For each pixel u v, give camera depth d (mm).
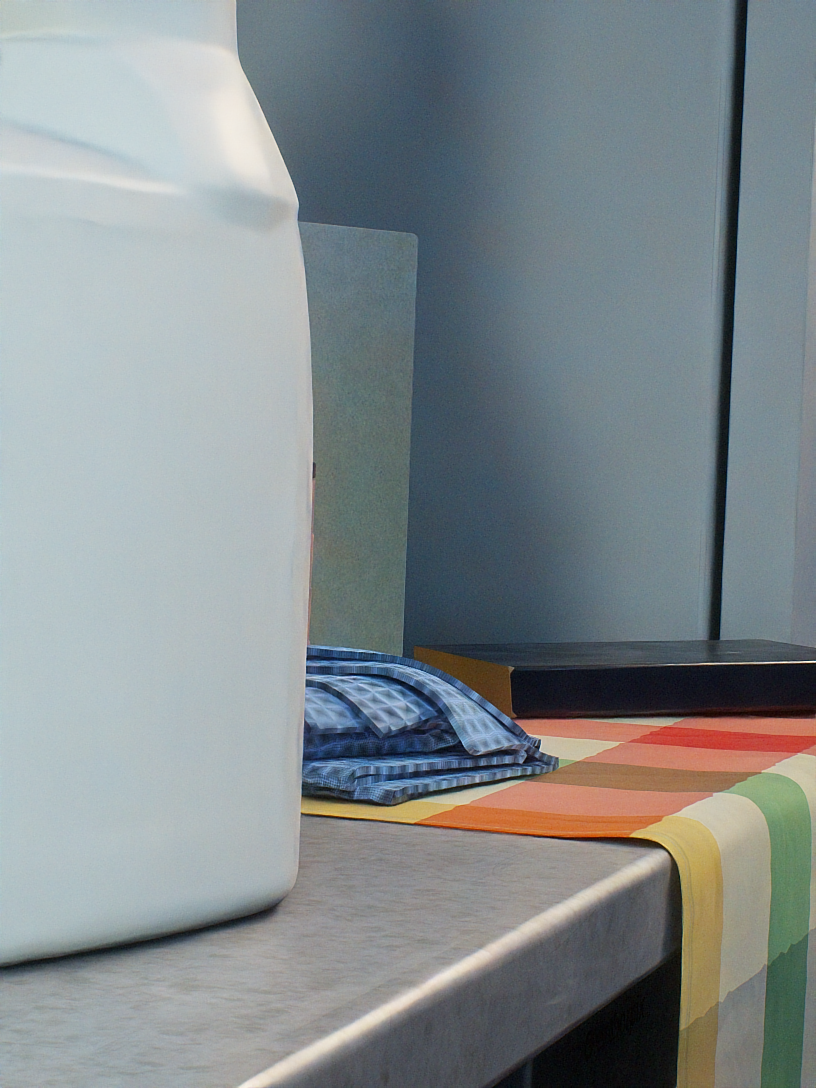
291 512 632
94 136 602
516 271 1328
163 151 601
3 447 553
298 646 640
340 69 1357
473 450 1338
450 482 1343
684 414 1301
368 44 1352
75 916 574
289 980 569
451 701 881
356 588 1252
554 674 1097
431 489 1347
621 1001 884
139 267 583
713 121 1292
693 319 1298
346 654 909
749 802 870
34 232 559
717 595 1315
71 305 566
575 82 1315
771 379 1288
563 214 1319
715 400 1297
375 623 1261
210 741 608
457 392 1340
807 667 1140
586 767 943
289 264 632
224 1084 478
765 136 1286
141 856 589
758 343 1290
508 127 1328
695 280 1297
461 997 589
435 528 1346
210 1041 511
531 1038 642
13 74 610
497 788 879
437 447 1345
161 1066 490
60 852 569
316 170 1363
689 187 1297
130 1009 536
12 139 580
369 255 1245
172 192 594
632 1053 902
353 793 834
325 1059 513
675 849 773
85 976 565
